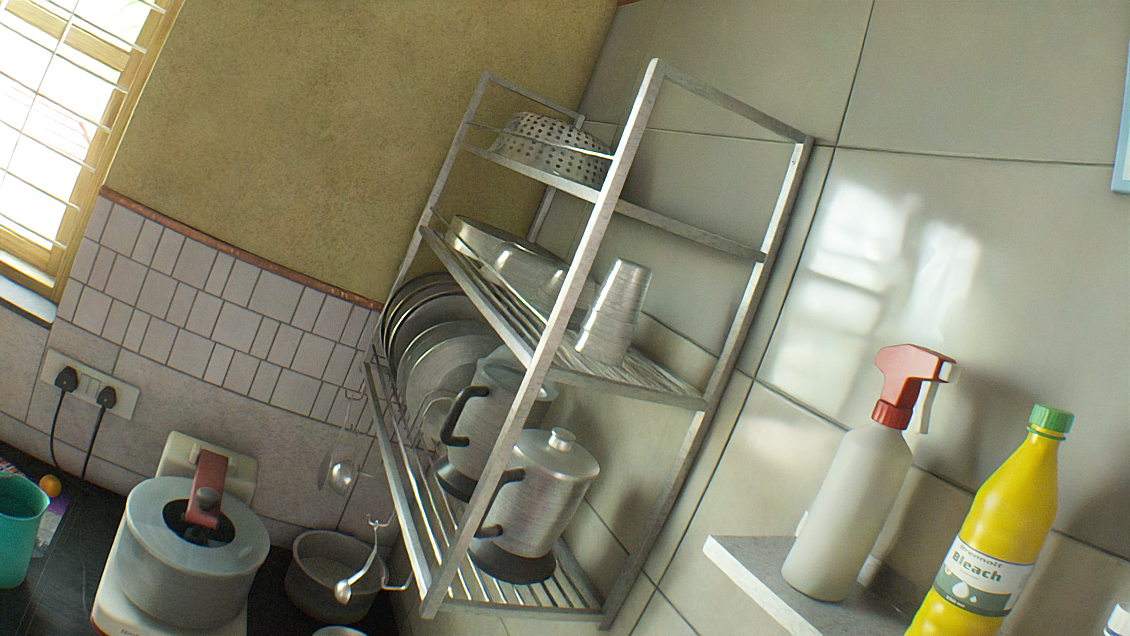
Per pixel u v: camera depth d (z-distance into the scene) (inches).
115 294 43.57
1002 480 12.24
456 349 39.48
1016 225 18.90
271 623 34.28
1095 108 17.88
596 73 59.95
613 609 24.15
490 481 23.14
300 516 45.91
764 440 23.84
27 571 25.86
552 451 27.66
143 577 26.87
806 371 24.07
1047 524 10.75
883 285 22.96
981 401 16.68
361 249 51.81
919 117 25.37
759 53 38.55
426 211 51.69
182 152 47.47
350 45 53.53
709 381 28.73
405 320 44.67
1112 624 7.36
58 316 41.42
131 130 46.11
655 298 36.11
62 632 22.68
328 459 42.91
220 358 45.96
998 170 20.63
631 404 32.82
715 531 22.95
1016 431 14.97
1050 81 20.07
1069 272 16.22
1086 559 10.41
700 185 37.75
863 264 24.41
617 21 61.10
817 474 20.61
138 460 41.70
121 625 24.68
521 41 59.04
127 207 44.95
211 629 28.25
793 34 36.30
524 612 22.70
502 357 40.42
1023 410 15.17
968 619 10.28
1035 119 20.05
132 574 27.06
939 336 19.52
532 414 33.42
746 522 21.94
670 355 32.29
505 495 26.67
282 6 51.80
